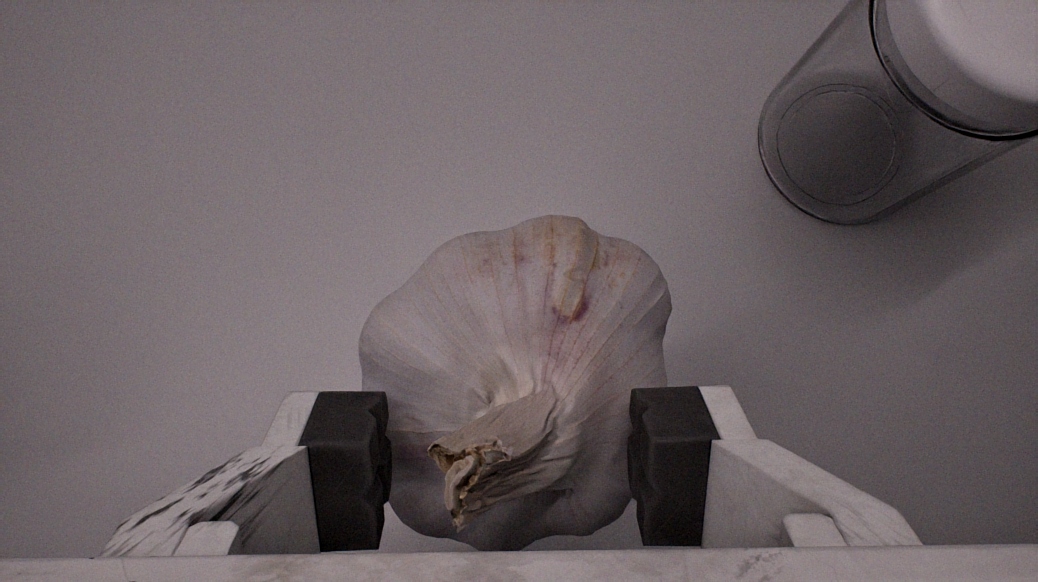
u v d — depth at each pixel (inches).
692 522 4.54
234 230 12.77
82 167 12.86
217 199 12.84
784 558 3.01
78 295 12.55
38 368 12.37
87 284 12.58
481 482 3.86
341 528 4.54
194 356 12.45
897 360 12.72
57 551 11.97
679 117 13.23
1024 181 13.22
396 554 3.08
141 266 12.64
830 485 3.89
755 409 12.55
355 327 12.58
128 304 12.55
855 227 13.03
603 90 13.27
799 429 12.52
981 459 12.52
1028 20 8.13
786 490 3.91
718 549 3.08
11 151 12.87
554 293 5.03
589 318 5.07
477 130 13.11
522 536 5.32
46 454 12.18
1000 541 12.34
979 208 13.13
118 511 12.08
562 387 4.85
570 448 4.74
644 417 4.55
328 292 12.66
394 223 12.85
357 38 13.30
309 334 12.55
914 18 8.35
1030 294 12.93
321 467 4.38
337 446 4.34
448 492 3.85
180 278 12.63
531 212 12.93
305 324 12.57
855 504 3.73
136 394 12.35
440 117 13.13
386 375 5.20
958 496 12.42
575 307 5.05
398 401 5.14
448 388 4.98
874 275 12.91
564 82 13.28
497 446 3.95
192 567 3.00
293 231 12.79
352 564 3.00
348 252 12.76
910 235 13.03
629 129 13.18
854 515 3.66
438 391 4.99
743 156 13.16
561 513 5.12
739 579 2.88
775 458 4.13
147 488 12.14
